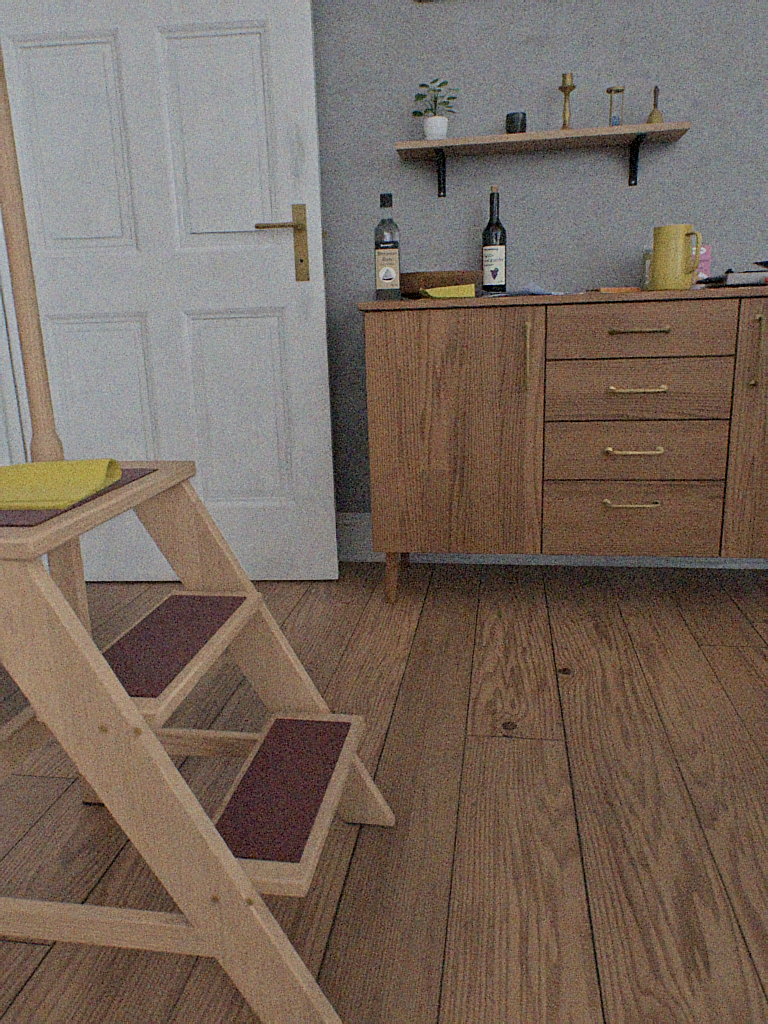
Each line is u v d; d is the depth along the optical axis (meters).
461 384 2.053
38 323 1.163
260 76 2.154
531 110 2.275
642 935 1.051
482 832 1.269
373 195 2.404
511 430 2.062
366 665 1.888
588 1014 0.937
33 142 2.241
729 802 1.324
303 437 2.383
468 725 1.598
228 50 2.138
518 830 1.271
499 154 2.318
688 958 1.012
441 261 2.420
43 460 1.194
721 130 2.211
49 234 2.302
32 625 0.824
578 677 1.790
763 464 1.981
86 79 2.183
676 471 2.021
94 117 2.207
